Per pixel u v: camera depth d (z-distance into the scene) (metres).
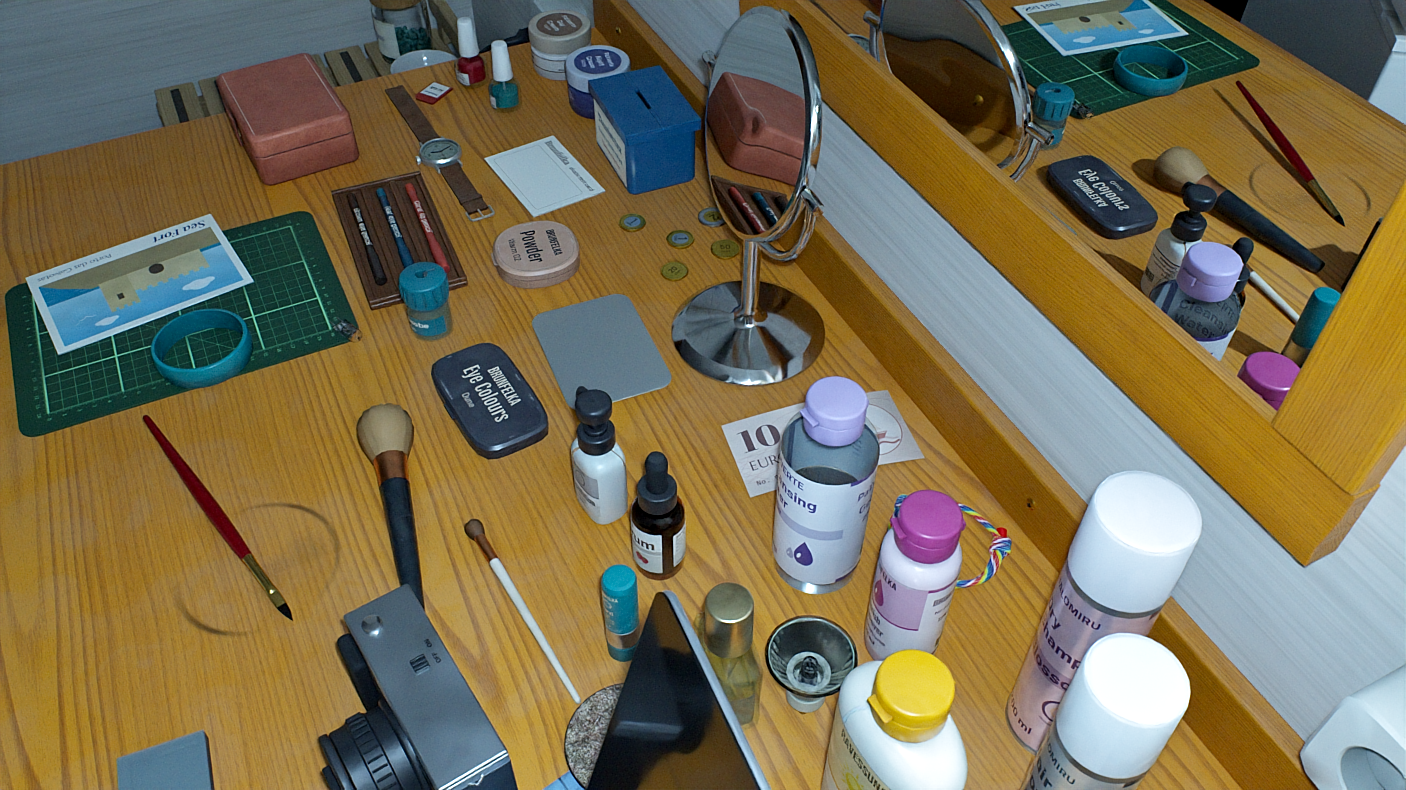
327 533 0.740
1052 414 0.702
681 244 0.945
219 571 0.719
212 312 0.858
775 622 0.697
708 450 0.792
